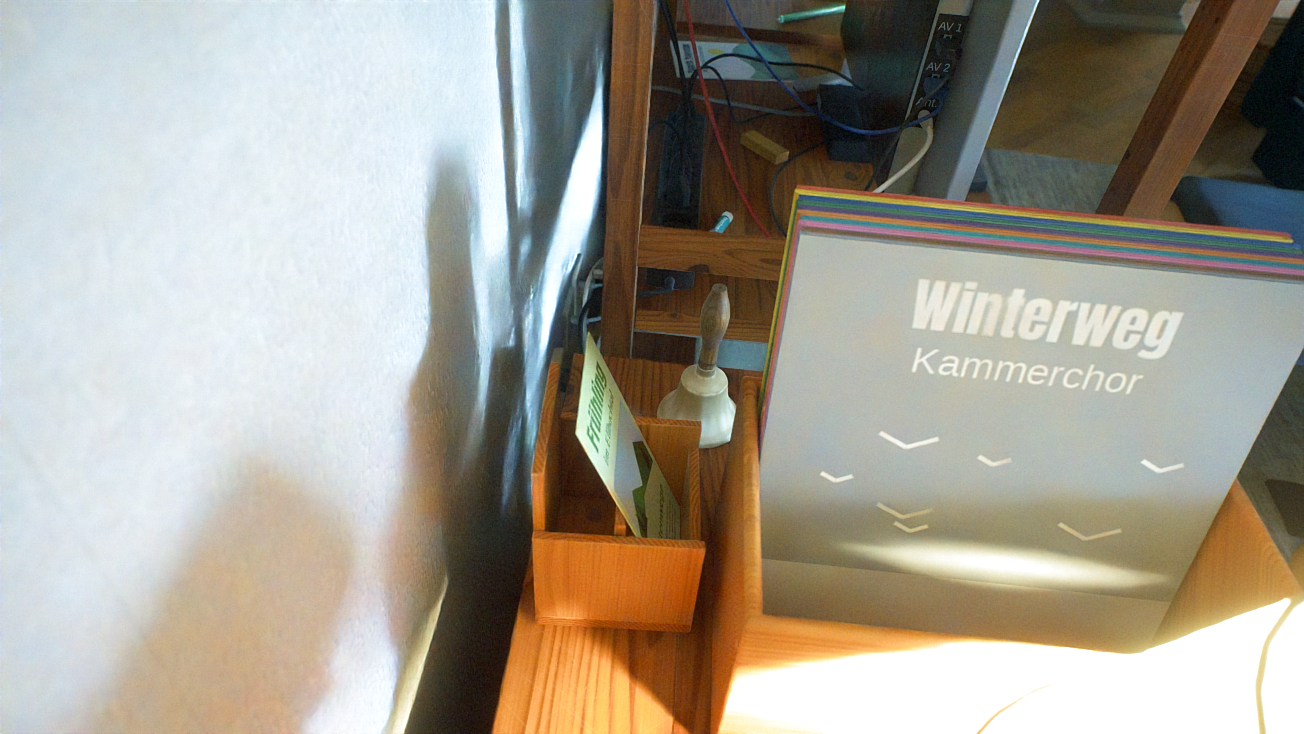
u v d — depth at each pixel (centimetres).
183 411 29.8
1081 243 51.6
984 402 54.6
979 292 51.0
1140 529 58.7
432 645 70.8
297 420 39.4
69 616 25.0
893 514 59.3
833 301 51.9
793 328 52.9
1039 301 51.1
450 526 72.9
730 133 125.8
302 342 39.0
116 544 26.8
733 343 118.9
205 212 29.9
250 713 37.7
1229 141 282.5
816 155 122.5
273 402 36.7
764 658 49.2
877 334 52.8
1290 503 161.0
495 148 75.2
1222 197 169.2
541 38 92.5
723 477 69.5
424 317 58.4
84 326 24.3
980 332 52.3
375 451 51.0
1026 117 285.8
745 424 58.8
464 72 62.3
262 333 35.1
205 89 29.1
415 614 64.2
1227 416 54.1
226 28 30.1
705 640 64.8
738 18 158.6
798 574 62.4
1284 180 249.0
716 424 79.4
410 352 56.0
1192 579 60.5
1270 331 51.2
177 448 29.7
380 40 44.9
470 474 78.8
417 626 65.2
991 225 52.6
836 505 59.2
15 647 22.9
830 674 49.8
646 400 83.8
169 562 29.9
